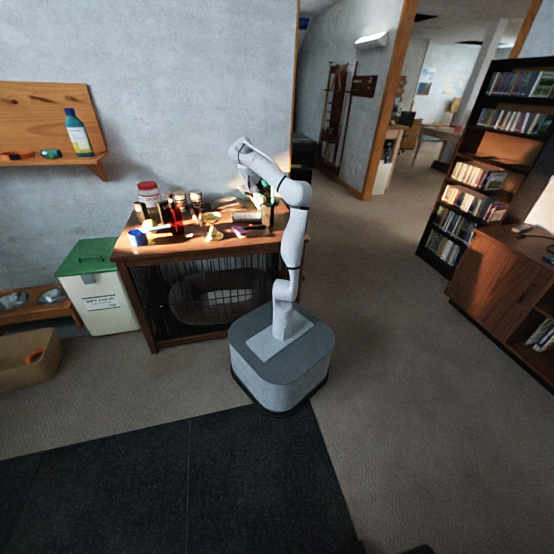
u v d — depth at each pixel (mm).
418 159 6168
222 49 1314
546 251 1500
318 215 3345
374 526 996
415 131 6743
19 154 1305
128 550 921
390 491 1084
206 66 1337
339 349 1658
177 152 1526
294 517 1005
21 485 1057
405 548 951
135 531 960
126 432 1227
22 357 1499
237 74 1386
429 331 1806
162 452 1166
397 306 2001
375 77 3187
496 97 1746
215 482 1085
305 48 5154
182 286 1733
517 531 997
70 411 1301
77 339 1656
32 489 1048
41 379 1400
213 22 1250
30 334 1491
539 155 1556
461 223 2136
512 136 1850
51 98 1251
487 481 1122
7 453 1149
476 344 1726
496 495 1084
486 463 1176
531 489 1105
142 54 1254
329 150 4519
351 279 2262
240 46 1324
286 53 1385
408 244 2800
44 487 1054
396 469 1147
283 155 1680
